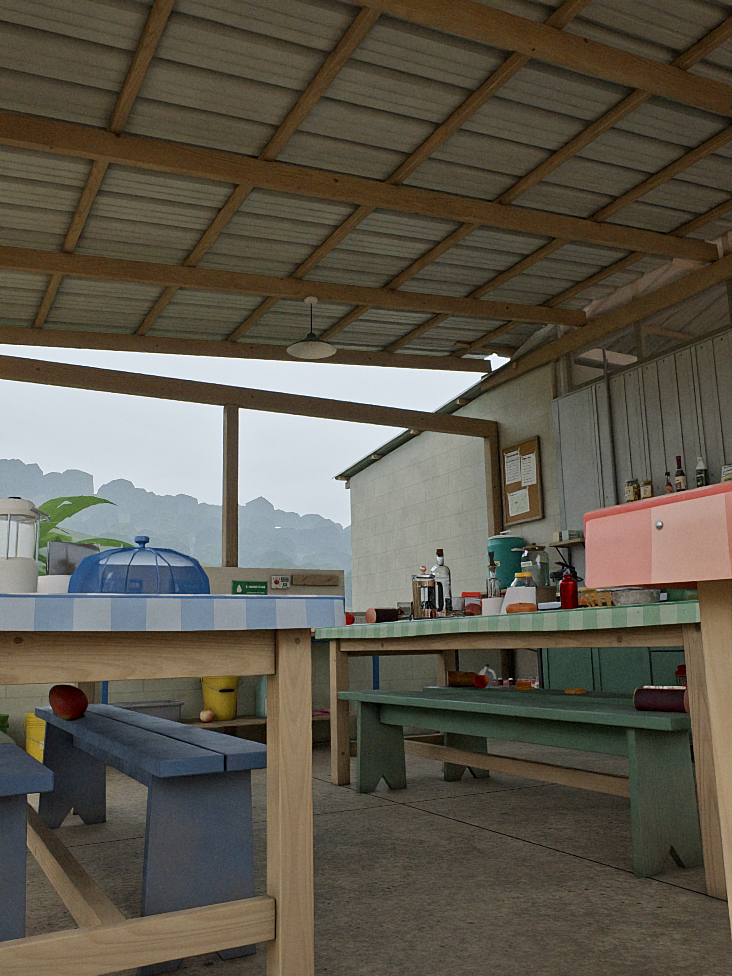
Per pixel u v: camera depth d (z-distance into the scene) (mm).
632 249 4813
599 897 2144
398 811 3311
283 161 3851
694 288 5240
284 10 2862
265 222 4363
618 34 3204
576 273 5527
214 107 3350
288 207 4229
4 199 3875
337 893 2231
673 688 2453
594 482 5976
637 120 3772
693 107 3770
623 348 7345
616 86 3538
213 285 4727
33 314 5262
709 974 1639
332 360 6375
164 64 3089
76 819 3307
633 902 2097
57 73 3054
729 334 5043
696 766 2192
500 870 2419
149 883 1726
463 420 6861
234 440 5847
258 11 2848
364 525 9009
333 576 5980
